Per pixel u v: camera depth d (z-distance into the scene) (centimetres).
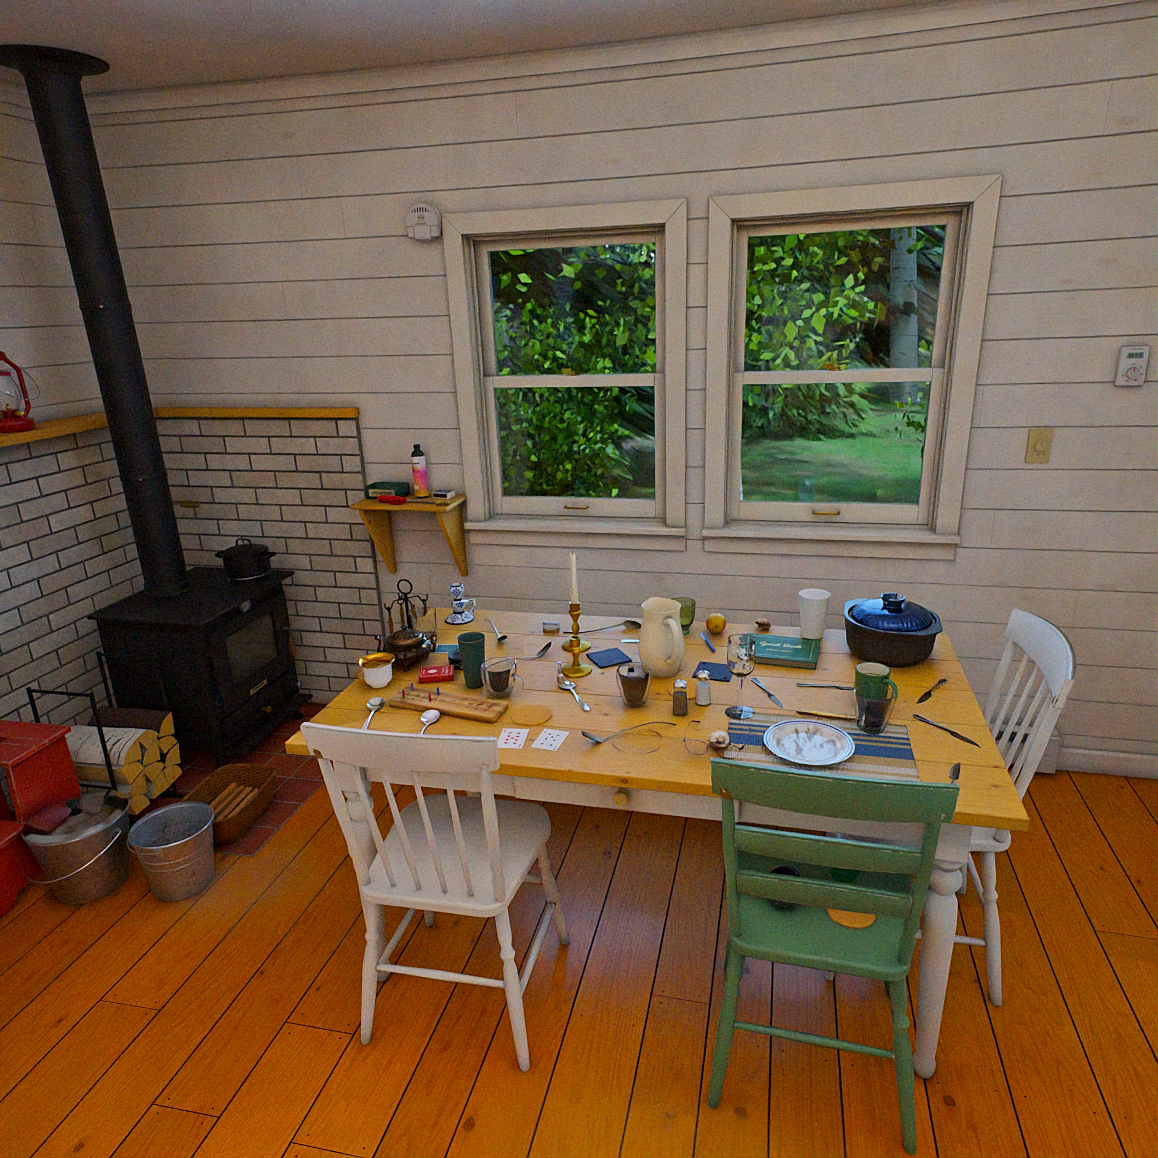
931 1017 186.3
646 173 278.3
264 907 254.4
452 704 206.8
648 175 278.6
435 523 338.9
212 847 265.5
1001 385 273.9
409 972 199.6
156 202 322.5
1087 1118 183.8
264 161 307.5
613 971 225.0
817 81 258.8
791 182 269.1
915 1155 176.8
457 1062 200.7
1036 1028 205.0
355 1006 217.6
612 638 247.7
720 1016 182.4
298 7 227.0
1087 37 240.9
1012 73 247.2
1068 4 238.8
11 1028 217.3
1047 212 255.9
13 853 258.1
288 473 344.4
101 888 260.8
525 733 195.6
